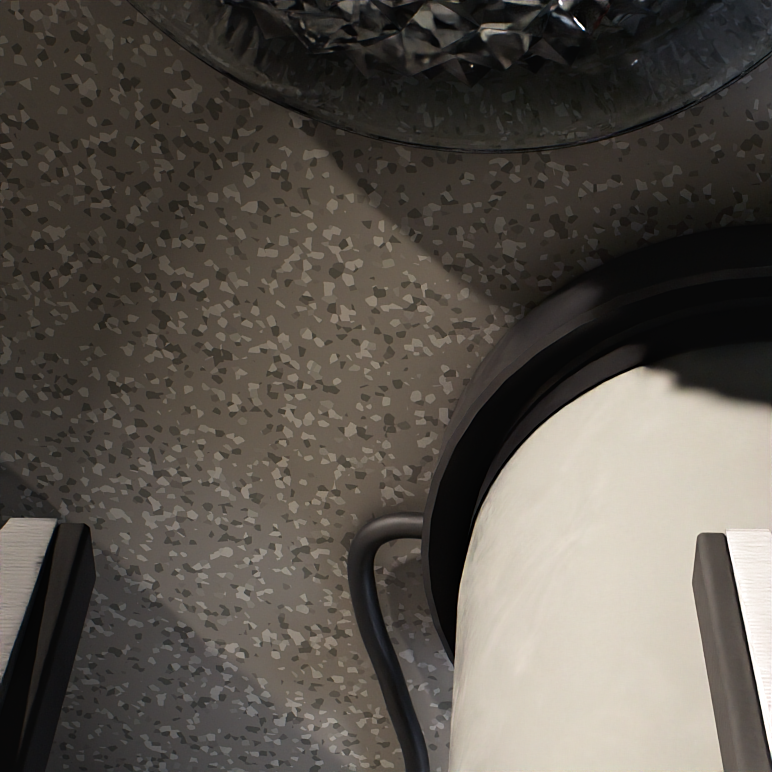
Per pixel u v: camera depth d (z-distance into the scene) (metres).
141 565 0.490
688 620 0.340
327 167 0.415
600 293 0.414
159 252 0.430
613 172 0.413
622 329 0.420
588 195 0.417
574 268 0.429
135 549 0.487
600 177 0.414
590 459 0.389
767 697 0.107
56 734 0.531
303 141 0.411
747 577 0.118
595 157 0.411
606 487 0.379
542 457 0.405
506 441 0.433
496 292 0.434
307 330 0.442
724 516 0.359
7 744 0.100
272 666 0.511
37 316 0.443
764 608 0.115
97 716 0.526
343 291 0.435
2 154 0.416
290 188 0.419
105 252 0.431
